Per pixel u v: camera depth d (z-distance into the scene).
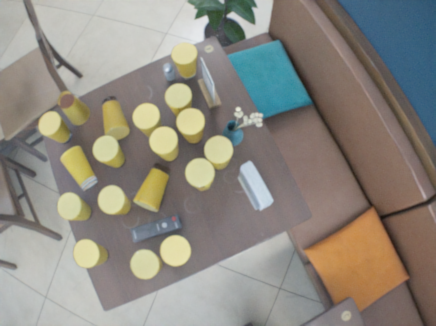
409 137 1.096
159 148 1.102
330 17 1.214
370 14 1.052
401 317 1.345
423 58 0.912
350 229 1.376
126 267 1.156
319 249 1.364
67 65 1.987
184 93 1.146
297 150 1.542
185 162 1.237
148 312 1.824
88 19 2.295
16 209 1.539
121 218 1.197
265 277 1.853
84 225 1.194
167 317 1.815
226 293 1.839
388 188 1.275
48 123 1.138
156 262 1.021
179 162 1.238
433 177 1.044
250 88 1.500
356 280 1.295
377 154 1.255
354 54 1.181
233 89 1.298
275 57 1.544
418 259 1.232
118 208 1.063
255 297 1.829
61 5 2.348
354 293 1.289
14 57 2.253
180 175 1.227
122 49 2.215
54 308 1.833
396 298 1.368
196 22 2.246
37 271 1.887
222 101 1.287
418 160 1.080
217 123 1.267
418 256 1.225
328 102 1.460
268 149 1.239
